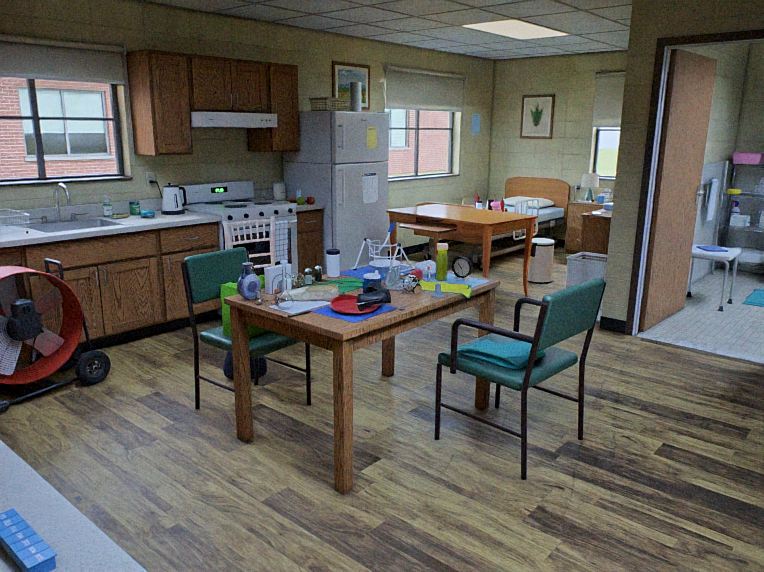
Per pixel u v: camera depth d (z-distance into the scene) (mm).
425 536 2391
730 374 4010
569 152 8043
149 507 2560
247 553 2288
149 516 2501
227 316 3232
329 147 5514
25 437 3128
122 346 4437
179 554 2280
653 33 4287
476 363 2913
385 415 3399
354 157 5665
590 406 3529
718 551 2318
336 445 2625
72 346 3746
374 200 5969
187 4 4840
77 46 4376
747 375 3995
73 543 1173
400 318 2713
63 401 3541
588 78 7712
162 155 5057
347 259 5821
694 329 4906
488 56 8138
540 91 8153
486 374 2851
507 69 8405
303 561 2248
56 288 3674
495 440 3134
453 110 7934
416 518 2501
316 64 6127
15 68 4140
